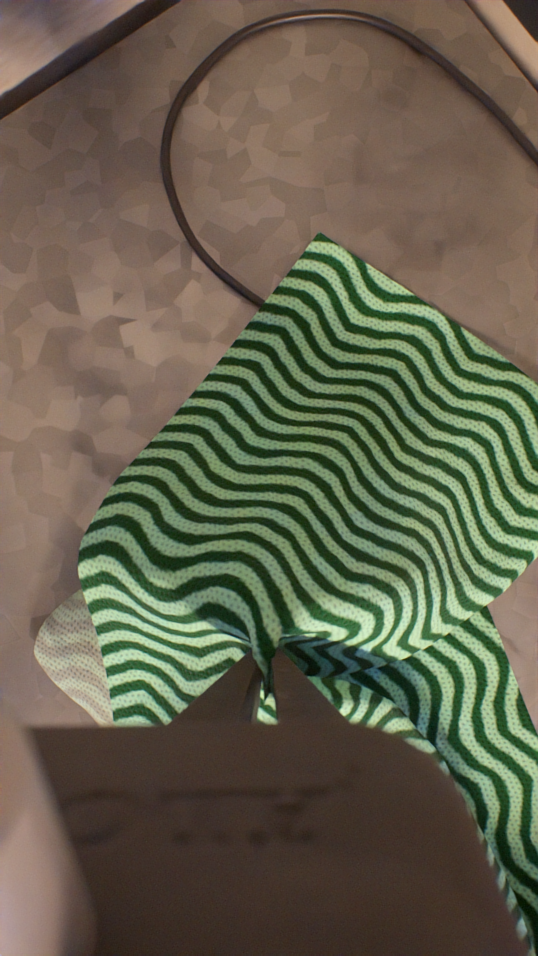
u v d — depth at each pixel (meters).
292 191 0.301
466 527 0.267
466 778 0.281
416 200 0.302
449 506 0.265
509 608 0.288
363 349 0.291
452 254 0.301
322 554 0.215
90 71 0.303
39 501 0.287
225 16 0.307
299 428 0.261
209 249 0.298
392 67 0.307
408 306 0.297
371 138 0.304
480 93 0.303
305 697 0.163
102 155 0.300
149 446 0.255
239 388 0.275
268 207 0.300
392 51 0.308
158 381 0.292
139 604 0.217
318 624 0.200
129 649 0.239
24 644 0.282
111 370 0.292
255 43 0.306
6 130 0.300
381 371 0.287
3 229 0.296
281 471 0.244
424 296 0.299
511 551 0.273
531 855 0.274
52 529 0.286
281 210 0.300
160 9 0.325
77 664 0.263
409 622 0.234
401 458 0.261
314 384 0.280
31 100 0.302
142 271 0.296
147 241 0.297
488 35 0.310
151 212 0.298
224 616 0.193
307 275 0.296
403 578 0.231
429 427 0.274
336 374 0.284
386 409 0.275
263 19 0.303
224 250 0.298
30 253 0.295
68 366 0.292
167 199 0.299
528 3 0.186
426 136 0.305
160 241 0.297
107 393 0.291
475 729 0.283
